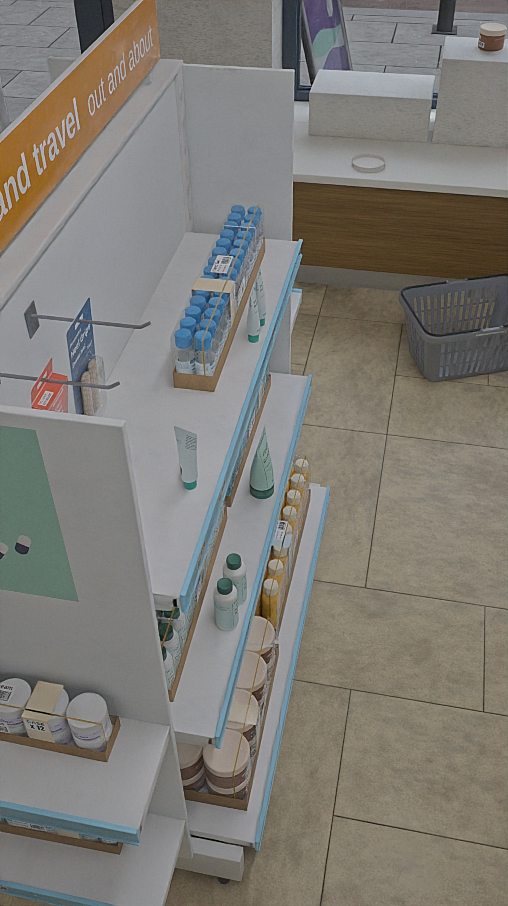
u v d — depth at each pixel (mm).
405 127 3155
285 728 1974
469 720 1980
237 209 1739
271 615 1919
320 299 3277
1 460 971
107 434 909
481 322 3146
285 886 1721
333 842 1783
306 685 2055
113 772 1251
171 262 1795
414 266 3179
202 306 1498
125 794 1226
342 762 1911
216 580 1633
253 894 1711
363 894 1707
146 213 1606
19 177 1126
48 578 1108
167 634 1412
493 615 2194
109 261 1446
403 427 2729
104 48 1351
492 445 2660
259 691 1755
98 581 1090
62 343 1294
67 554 1065
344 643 2140
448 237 3075
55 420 910
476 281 2949
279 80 1663
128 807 1212
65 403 1121
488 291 3231
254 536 1713
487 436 2691
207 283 1535
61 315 1277
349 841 1784
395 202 3028
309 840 1787
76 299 1326
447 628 2167
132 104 1508
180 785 1436
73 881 1448
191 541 1229
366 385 2889
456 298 3265
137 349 1572
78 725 1214
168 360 1546
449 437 2691
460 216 3013
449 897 1700
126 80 1463
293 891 1714
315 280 3352
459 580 2278
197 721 1418
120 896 1429
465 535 2393
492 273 3134
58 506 1006
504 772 1887
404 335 3095
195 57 3260
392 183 2962
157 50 1600
